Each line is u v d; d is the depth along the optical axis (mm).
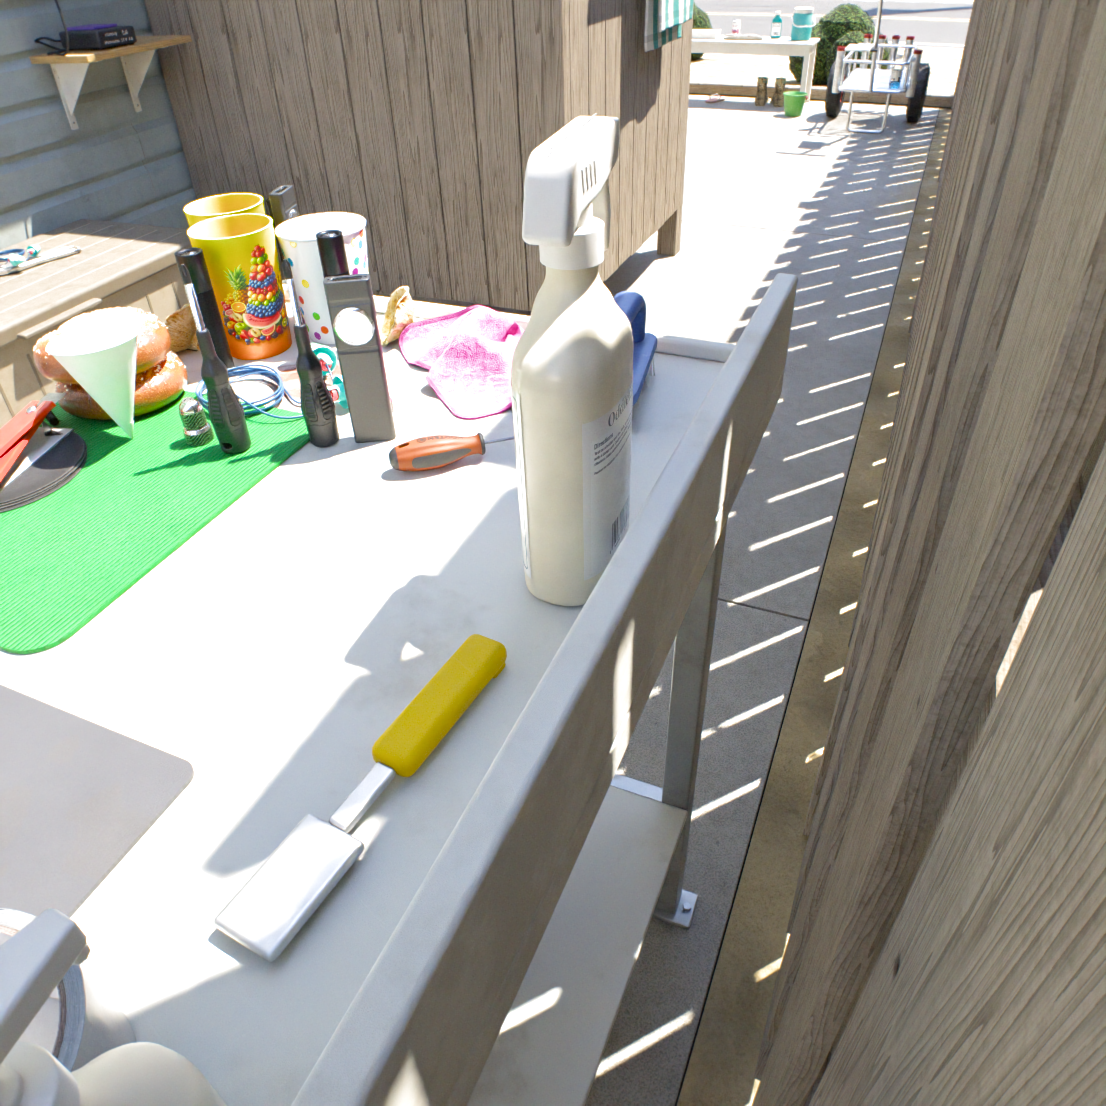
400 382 792
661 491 473
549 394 437
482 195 2580
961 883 201
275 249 807
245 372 802
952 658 311
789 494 2234
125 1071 239
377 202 2739
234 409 668
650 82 2937
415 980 262
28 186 2450
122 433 726
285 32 2512
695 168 4967
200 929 370
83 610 540
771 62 8262
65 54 2289
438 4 2291
